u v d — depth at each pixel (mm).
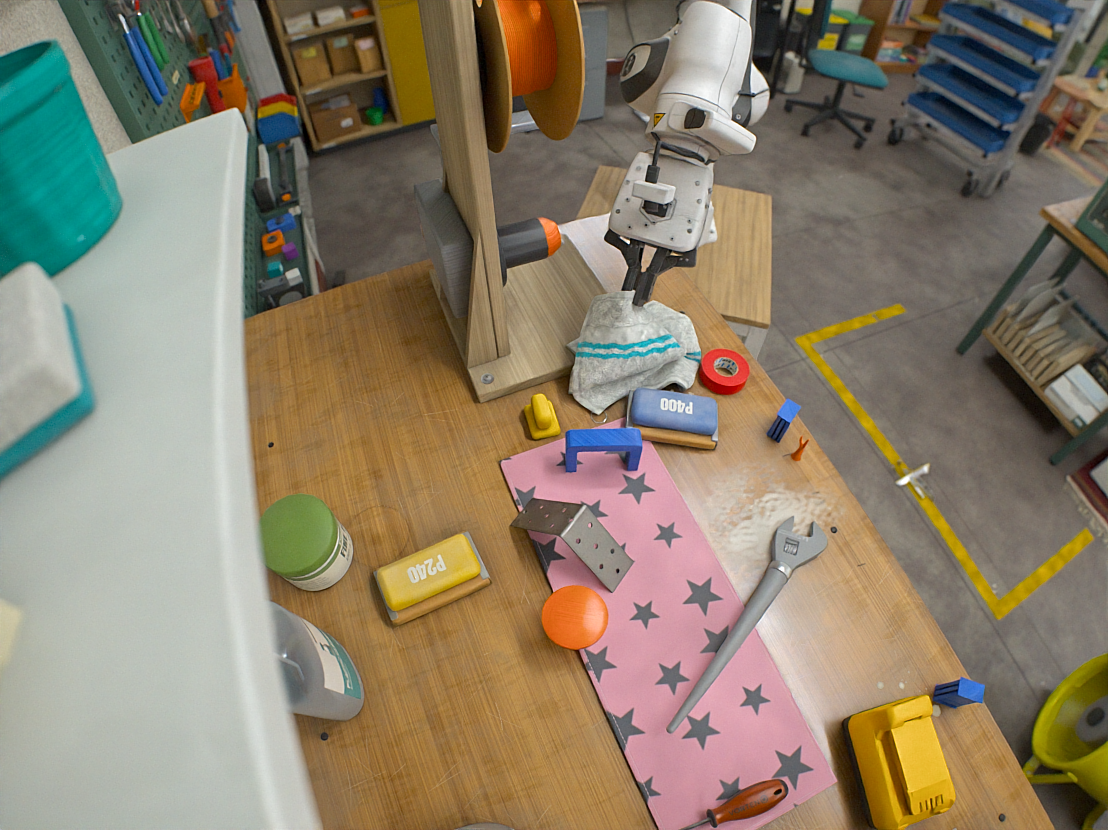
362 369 709
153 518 126
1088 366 1663
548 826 423
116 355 159
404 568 525
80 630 109
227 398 153
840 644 504
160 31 634
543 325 721
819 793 427
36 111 147
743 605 533
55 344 132
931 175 2671
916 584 1412
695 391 682
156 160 238
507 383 669
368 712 478
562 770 451
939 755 382
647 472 615
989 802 402
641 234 578
